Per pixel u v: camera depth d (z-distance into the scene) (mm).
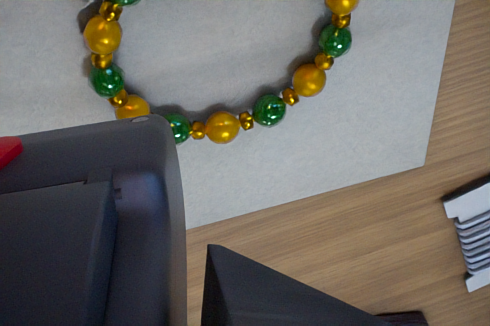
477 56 258
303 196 274
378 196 292
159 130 133
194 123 231
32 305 90
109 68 206
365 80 246
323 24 226
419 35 240
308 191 273
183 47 217
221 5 211
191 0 207
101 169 120
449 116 274
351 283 325
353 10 216
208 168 251
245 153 251
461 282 350
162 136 132
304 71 229
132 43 211
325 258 308
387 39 237
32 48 203
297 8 220
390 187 291
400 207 300
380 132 264
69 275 94
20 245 101
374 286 332
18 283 94
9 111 214
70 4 198
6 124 216
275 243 292
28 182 121
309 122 251
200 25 214
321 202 284
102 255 101
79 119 222
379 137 266
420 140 273
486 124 283
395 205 299
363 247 311
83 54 209
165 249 112
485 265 340
